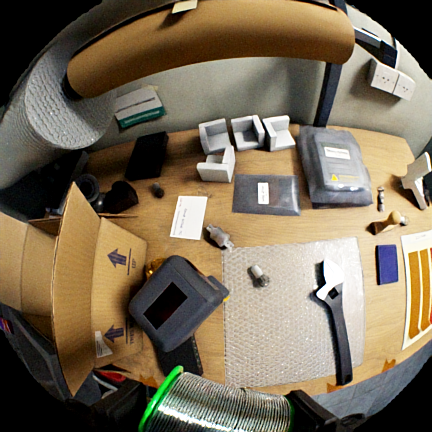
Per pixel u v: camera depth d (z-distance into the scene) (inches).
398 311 10.53
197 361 11.68
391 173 15.25
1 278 7.66
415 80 7.48
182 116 19.65
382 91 12.10
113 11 5.69
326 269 12.70
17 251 10.75
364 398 22.88
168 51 5.76
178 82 15.25
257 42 5.44
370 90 12.73
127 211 18.23
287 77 14.20
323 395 28.12
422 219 12.75
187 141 20.33
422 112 11.15
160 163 19.22
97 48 4.80
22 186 22.78
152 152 19.13
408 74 7.57
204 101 17.72
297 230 15.00
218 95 16.97
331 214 14.98
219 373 11.72
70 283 6.25
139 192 18.82
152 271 14.10
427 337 7.48
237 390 2.45
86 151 23.74
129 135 21.91
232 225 16.01
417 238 12.14
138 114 18.61
